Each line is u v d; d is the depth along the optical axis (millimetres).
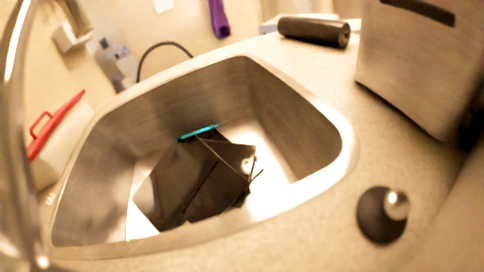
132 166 454
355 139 134
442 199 60
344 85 197
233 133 456
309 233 95
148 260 104
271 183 321
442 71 62
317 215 102
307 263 82
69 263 100
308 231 97
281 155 361
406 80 108
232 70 407
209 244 108
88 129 345
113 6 1143
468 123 74
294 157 296
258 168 346
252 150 362
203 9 1481
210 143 404
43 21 301
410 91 107
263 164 359
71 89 498
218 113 477
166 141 486
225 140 416
